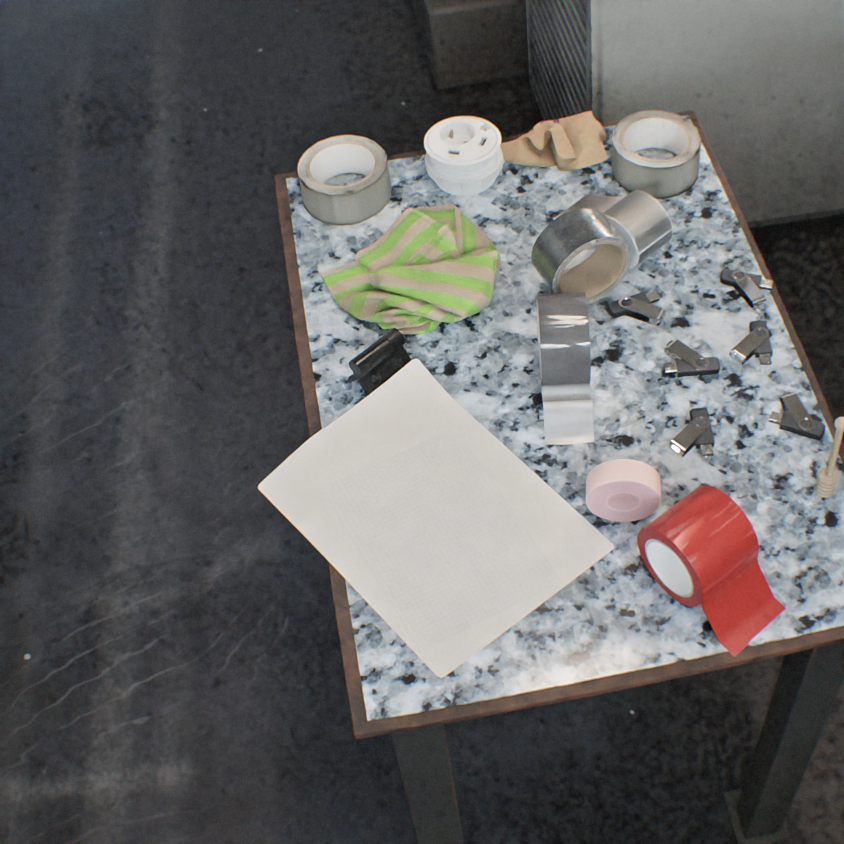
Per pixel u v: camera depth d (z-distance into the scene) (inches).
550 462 53.33
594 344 56.76
